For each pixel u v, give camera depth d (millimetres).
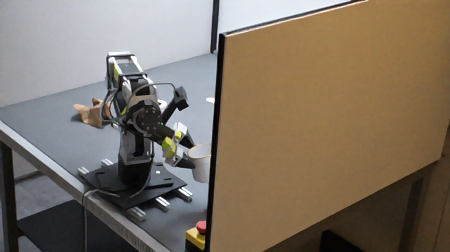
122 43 2860
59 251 2671
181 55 3105
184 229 2013
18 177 3482
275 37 1644
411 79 2146
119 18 2804
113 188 2107
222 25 3139
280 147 1822
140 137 2062
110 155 2347
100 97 2728
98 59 2809
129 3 2809
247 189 1794
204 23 3127
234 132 1673
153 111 1916
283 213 1949
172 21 2996
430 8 2063
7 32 2502
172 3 2959
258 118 1715
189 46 3118
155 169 2218
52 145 2379
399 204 2805
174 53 3073
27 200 3362
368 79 1984
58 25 2629
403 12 1974
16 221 2776
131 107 1935
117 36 2830
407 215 2598
